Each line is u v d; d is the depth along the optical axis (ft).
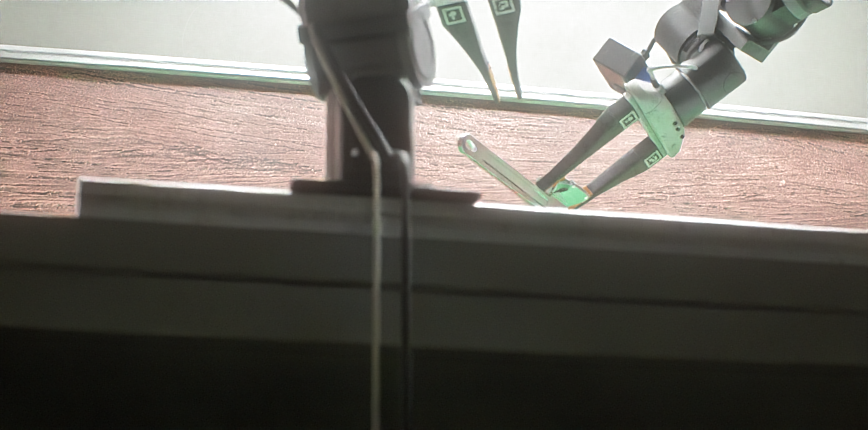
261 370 4.058
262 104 7.332
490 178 7.486
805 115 7.947
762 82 8.165
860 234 3.626
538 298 3.377
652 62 8.042
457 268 3.319
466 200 3.402
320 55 3.389
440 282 3.300
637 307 3.424
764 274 3.488
